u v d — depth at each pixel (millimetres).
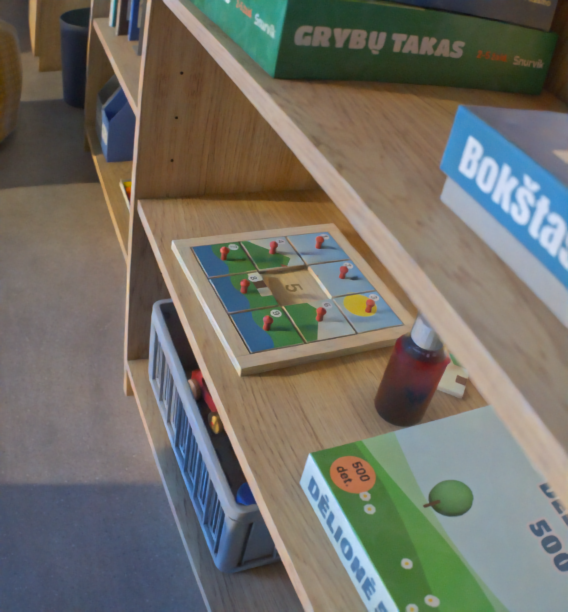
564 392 272
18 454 1024
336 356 733
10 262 1396
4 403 1099
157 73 811
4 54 1585
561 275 304
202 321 744
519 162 318
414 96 526
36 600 834
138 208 922
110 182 1544
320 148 414
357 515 523
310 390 689
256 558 836
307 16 474
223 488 755
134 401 1159
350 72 520
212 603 799
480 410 639
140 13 1419
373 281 836
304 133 428
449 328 308
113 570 900
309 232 899
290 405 668
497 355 284
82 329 1276
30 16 2436
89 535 937
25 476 994
